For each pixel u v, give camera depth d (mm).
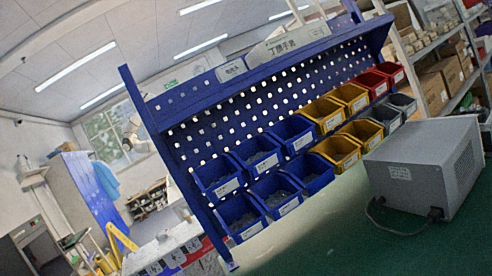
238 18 4923
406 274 349
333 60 854
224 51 6119
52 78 2731
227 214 721
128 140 2100
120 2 2165
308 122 677
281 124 775
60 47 2285
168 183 2333
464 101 1575
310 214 739
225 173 723
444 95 1440
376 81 802
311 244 596
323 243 575
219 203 729
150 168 5755
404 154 470
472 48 1614
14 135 2588
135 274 813
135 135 2214
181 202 1574
